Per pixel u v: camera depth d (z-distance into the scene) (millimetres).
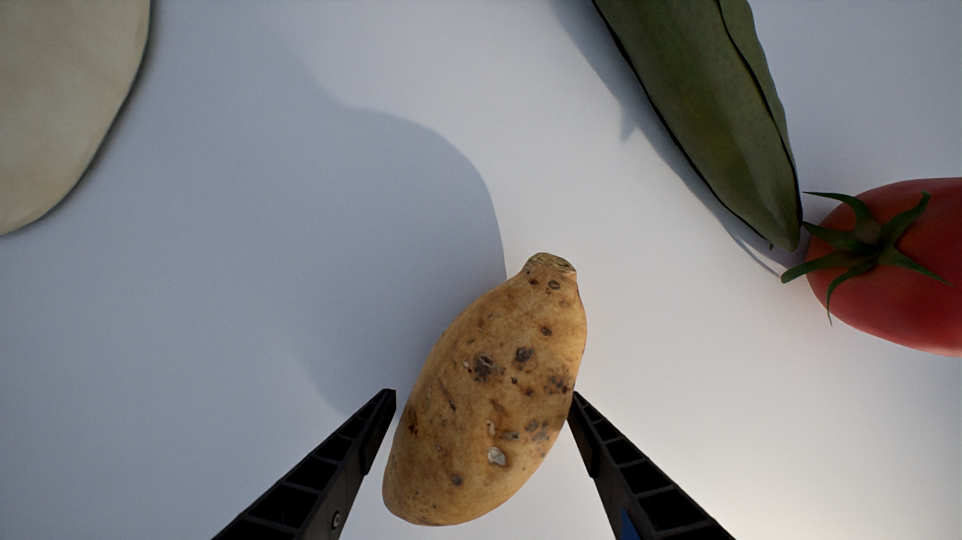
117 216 134
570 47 133
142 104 130
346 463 84
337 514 78
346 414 145
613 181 139
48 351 138
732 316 146
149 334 139
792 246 129
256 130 132
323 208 136
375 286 140
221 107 131
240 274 138
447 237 139
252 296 139
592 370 146
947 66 139
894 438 154
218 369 141
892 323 106
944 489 158
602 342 145
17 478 143
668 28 104
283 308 139
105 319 137
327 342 141
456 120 135
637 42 113
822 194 119
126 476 144
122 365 139
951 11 137
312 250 138
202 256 136
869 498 157
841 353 150
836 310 123
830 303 124
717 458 152
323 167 135
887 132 141
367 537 150
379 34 130
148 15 124
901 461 156
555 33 133
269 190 135
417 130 134
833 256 121
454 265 140
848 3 135
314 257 138
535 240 140
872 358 150
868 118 140
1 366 138
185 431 143
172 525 147
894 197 110
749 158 113
